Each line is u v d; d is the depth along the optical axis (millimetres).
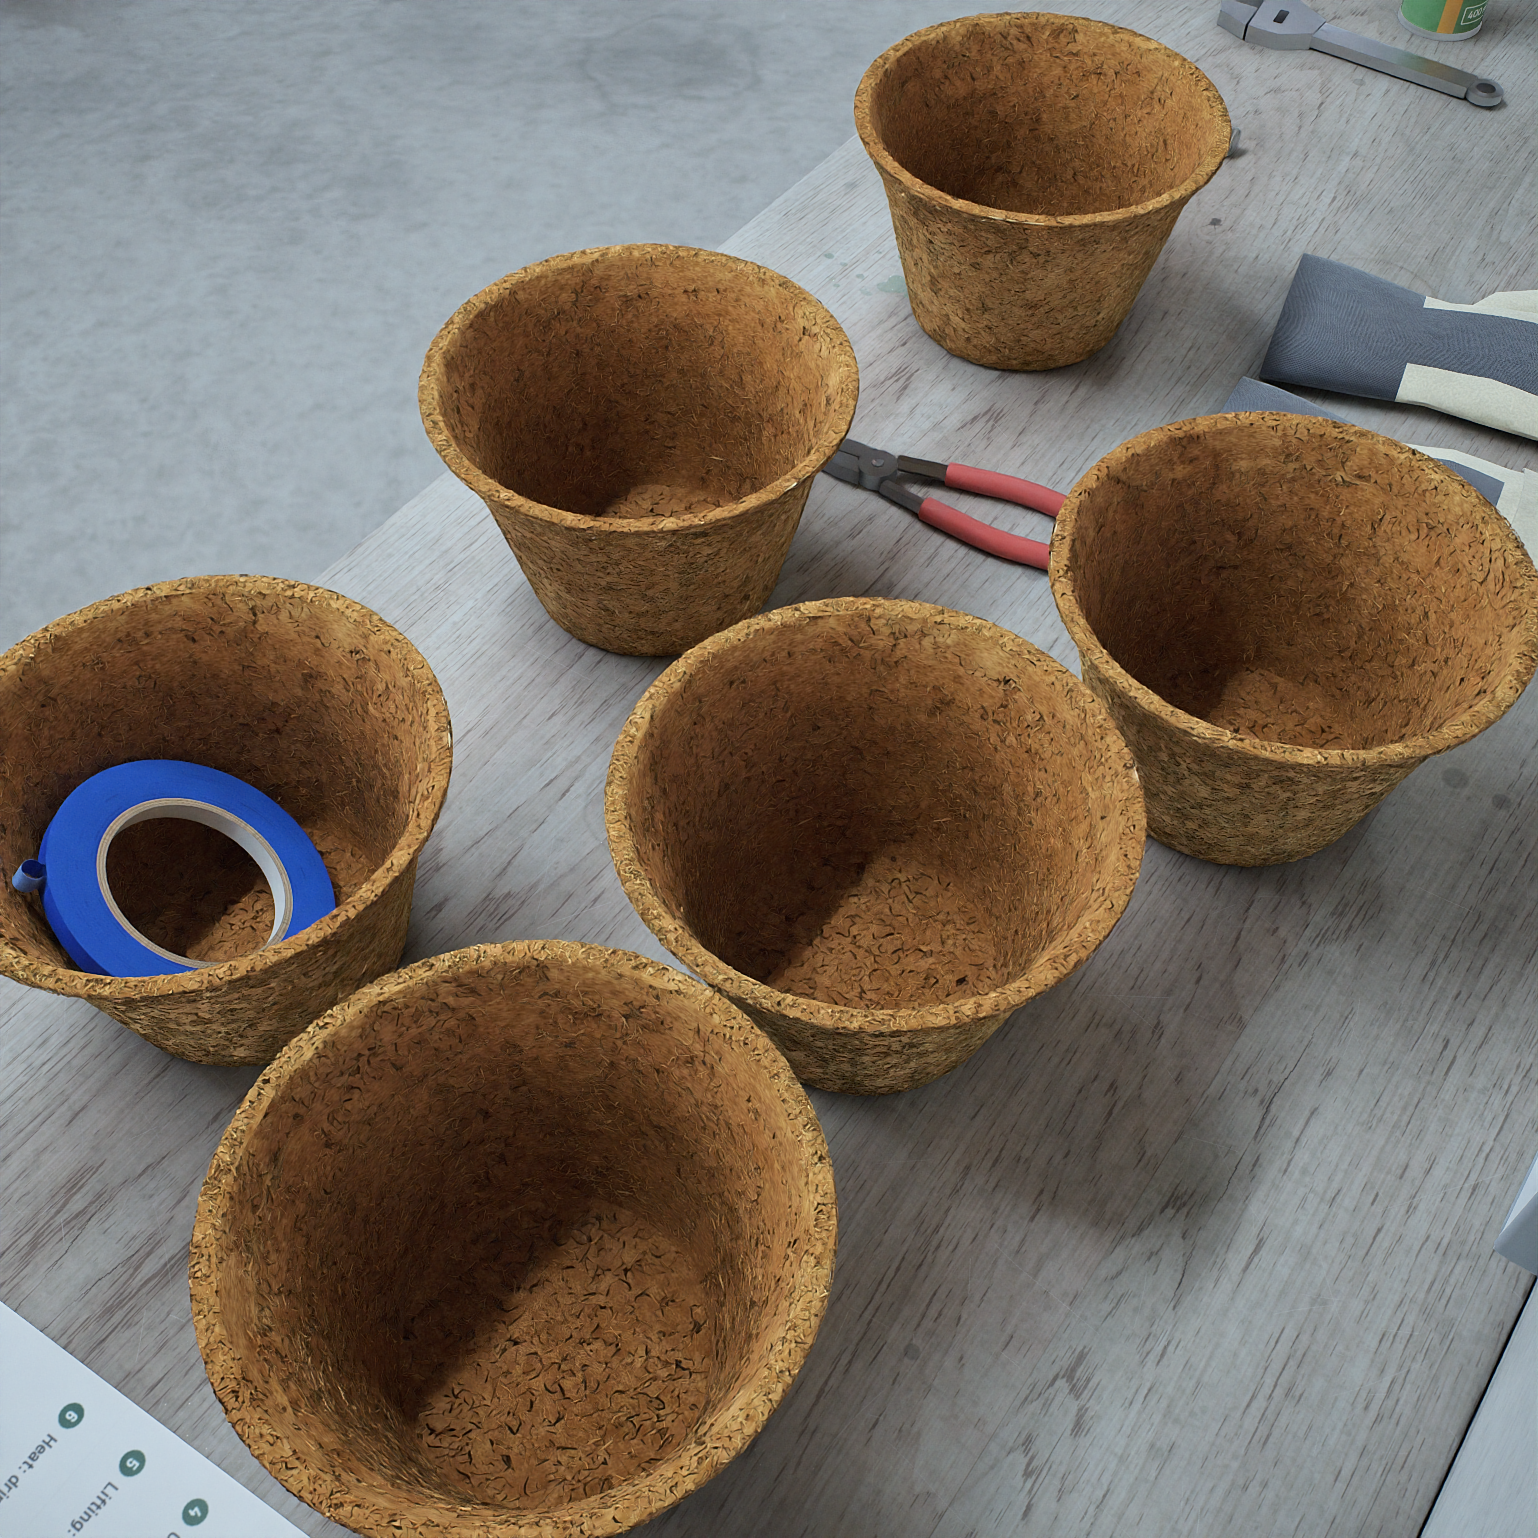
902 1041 623
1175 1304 652
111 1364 638
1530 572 712
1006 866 729
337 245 2547
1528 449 947
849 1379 635
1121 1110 702
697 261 845
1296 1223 672
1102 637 787
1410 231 1070
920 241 929
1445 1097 705
